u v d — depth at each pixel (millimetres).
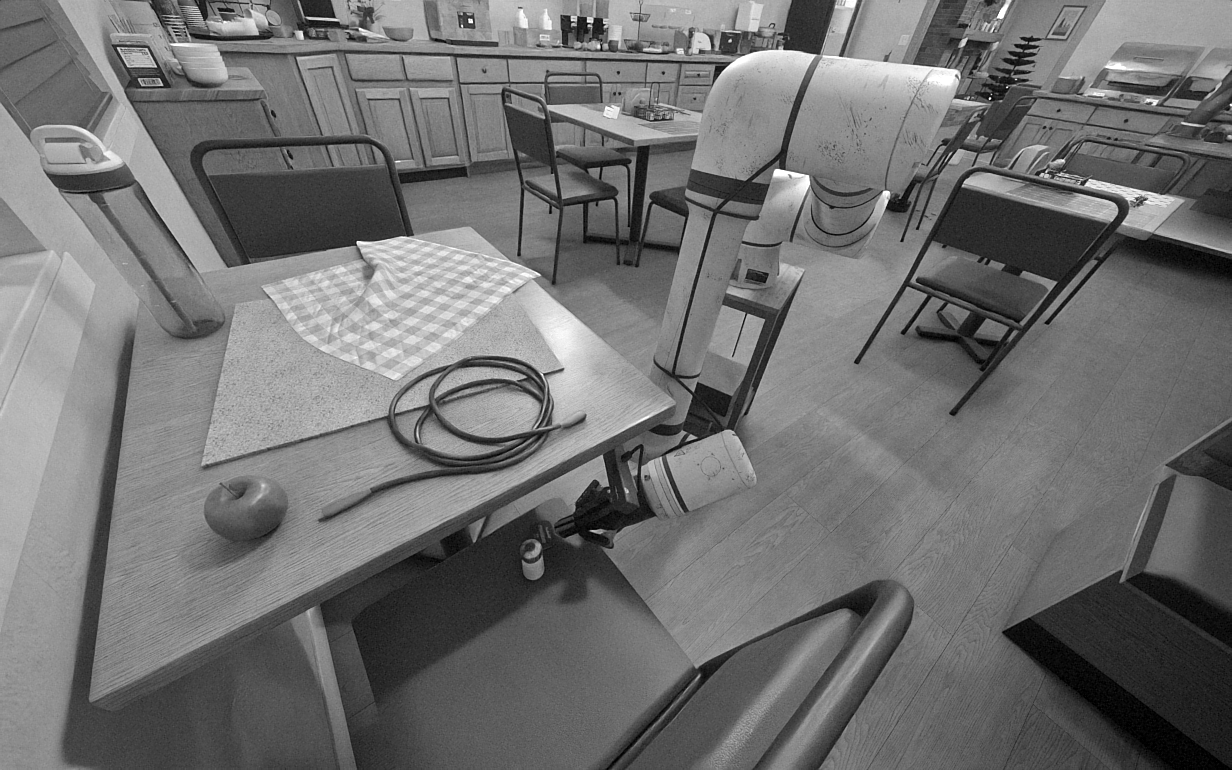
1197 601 766
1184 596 777
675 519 1308
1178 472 1081
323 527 426
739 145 518
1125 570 865
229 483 380
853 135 458
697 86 4611
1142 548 877
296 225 1139
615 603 667
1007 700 1002
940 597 1179
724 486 643
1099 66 4783
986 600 1182
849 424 1684
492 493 469
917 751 919
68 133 475
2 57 771
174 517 423
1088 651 978
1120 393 1966
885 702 983
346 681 944
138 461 469
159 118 1507
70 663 364
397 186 1219
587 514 737
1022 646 1090
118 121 1188
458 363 608
